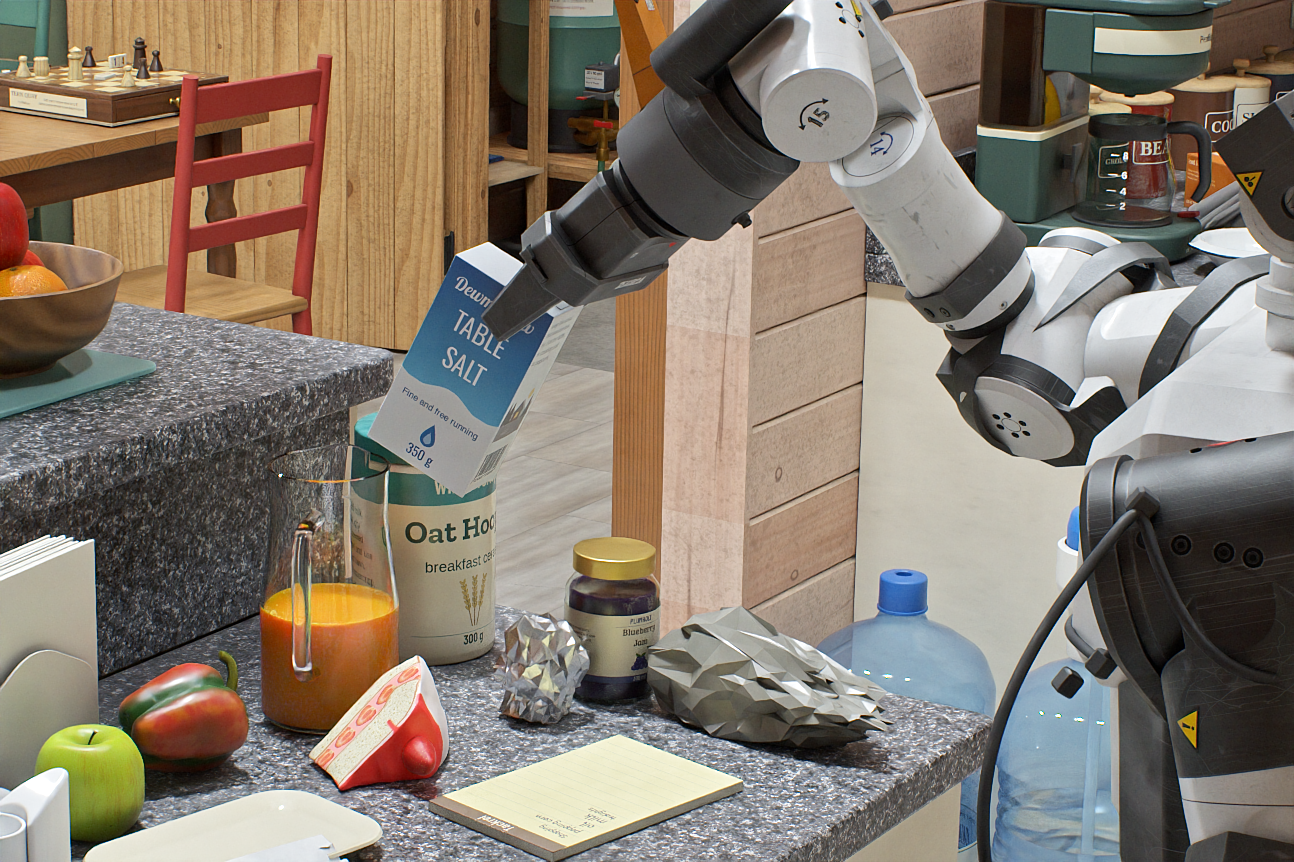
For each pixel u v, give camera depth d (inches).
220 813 83.13
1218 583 50.15
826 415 157.61
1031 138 156.89
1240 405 55.55
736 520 152.15
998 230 73.02
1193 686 50.48
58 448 90.83
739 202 70.91
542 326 73.63
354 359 102.00
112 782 81.69
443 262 281.02
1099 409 72.55
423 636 95.93
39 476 88.95
